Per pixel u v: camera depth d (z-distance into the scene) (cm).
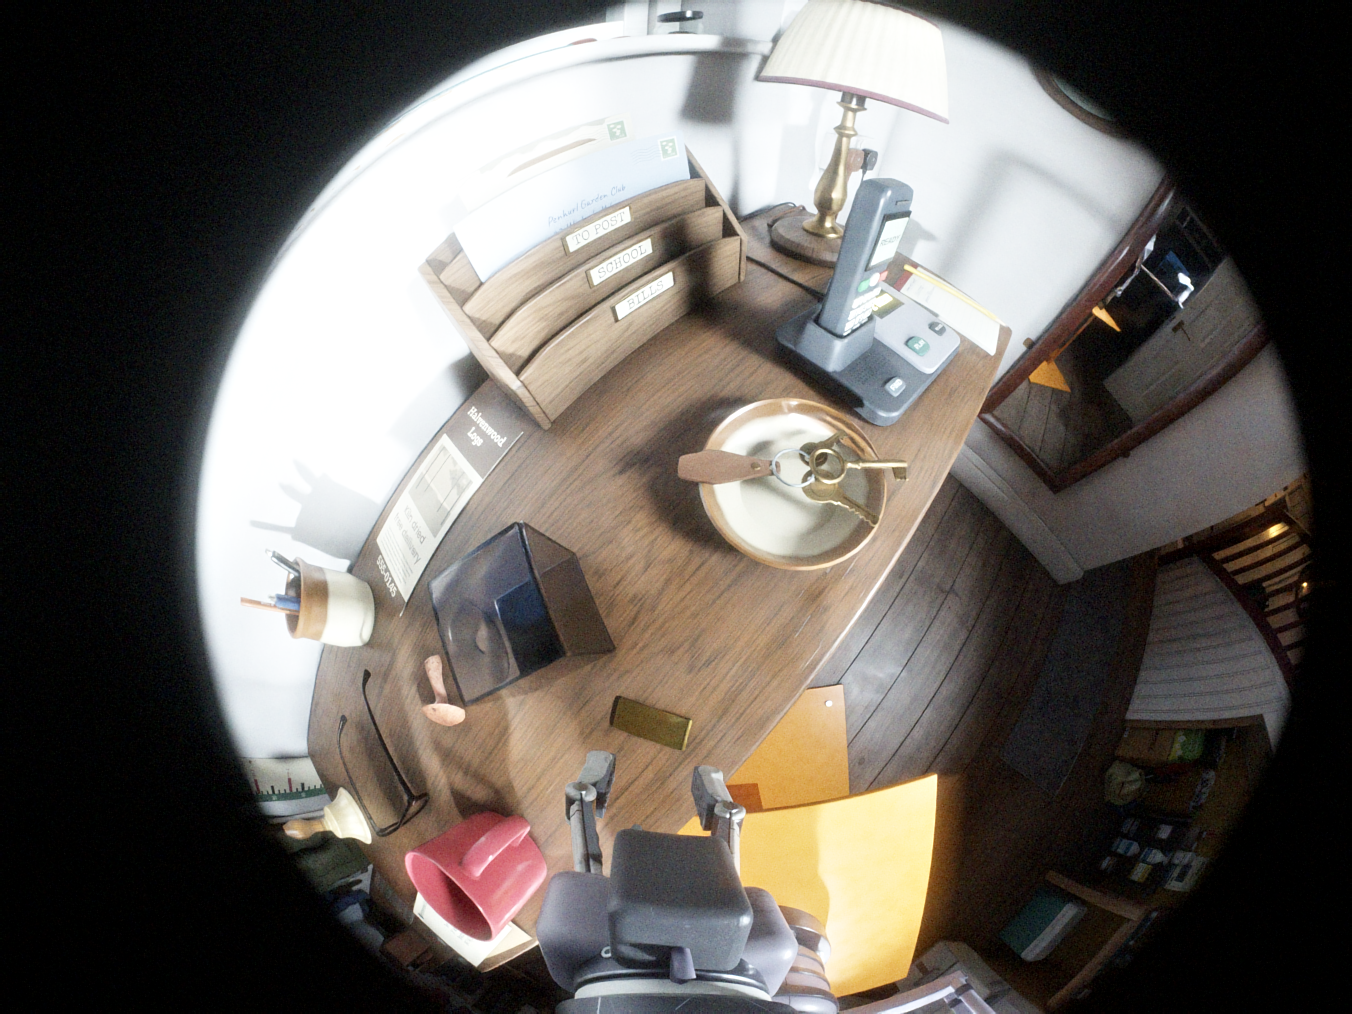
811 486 22.0
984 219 42.5
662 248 23.0
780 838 34.3
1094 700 99.4
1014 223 38.0
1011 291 53.8
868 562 24.6
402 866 11.6
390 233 7.0
